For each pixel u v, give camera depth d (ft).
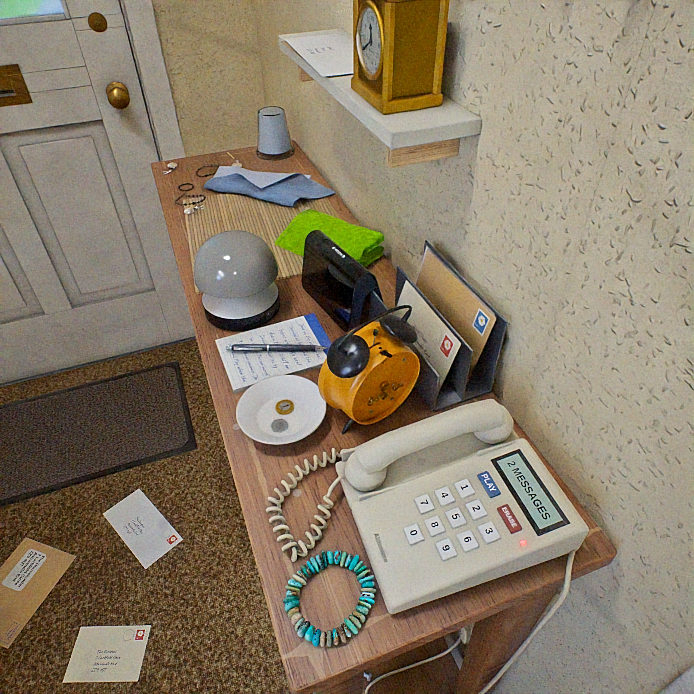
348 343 1.901
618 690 2.032
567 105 1.538
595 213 1.541
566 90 1.527
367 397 2.042
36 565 4.482
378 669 3.287
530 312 1.955
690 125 1.209
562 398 1.904
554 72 1.553
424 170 2.444
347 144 3.291
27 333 5.718
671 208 1.306
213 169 3.928
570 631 2.255
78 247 5.356
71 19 4.207
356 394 1.984
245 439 2.126
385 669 3.287
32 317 5.632
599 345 1.661
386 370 2.022
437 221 2.450
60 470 5.136
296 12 3.570
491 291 2.168
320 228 3.069
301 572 1.696
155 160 5.072
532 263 1.872
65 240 5.267
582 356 1.748
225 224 3.321
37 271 5.338
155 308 6.079
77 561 4.503
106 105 4.642
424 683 3.228
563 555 1.759
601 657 2.084
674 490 1.523
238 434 2.144
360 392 1.993
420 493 1.815
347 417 2.199
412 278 2.876
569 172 1.596
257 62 4.838
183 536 4.652
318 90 3.547
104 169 5.006
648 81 1.279
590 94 1.451
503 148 1.863
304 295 2.804
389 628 1.603
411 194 2.632
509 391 2.231
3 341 5.678
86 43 4.318
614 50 1.346
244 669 3.889
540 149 1.689
